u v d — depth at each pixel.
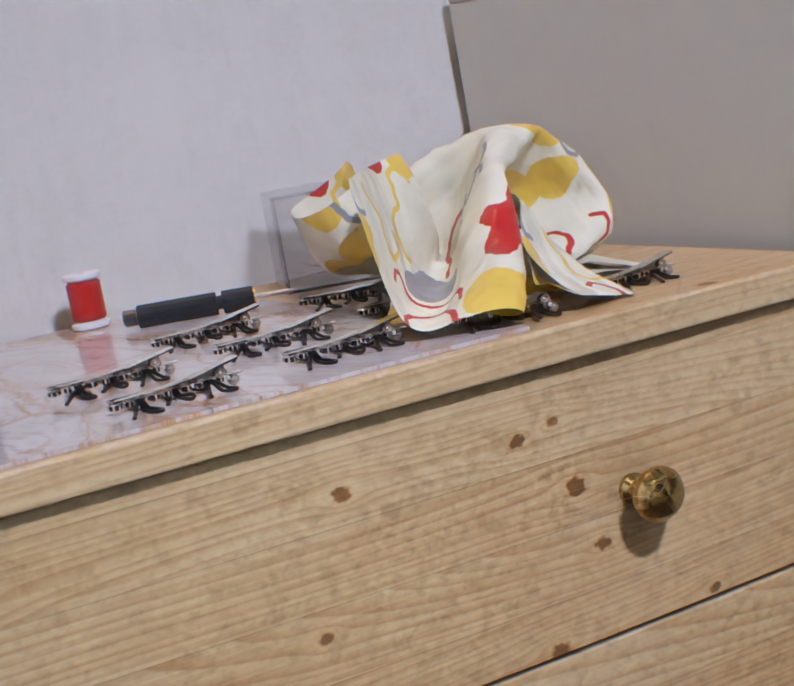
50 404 0.869
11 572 0.744
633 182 1.170
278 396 0.799
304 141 1.276
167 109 1.214
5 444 0.779
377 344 0.870
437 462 0.856
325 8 1.269
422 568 0.860
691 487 0.949
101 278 1.206
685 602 0.959
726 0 1.030
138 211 1.213
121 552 0.771
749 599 0.986
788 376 0.978
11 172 1.158
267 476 0.806
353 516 0.834
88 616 0.766
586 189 1.011
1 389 0.947
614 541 0.924
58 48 1.162
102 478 0.751
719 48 1.050
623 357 0.910
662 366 0.925
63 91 1.169
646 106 1.133
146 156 1.210
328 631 0.835
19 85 1.151
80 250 1.194
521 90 1.255
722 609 0.975
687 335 0.932
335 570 0.833
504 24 1.248
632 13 1.115
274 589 0.816
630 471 0.923
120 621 0.775
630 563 0.932
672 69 1.097
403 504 0.848
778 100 1.018
